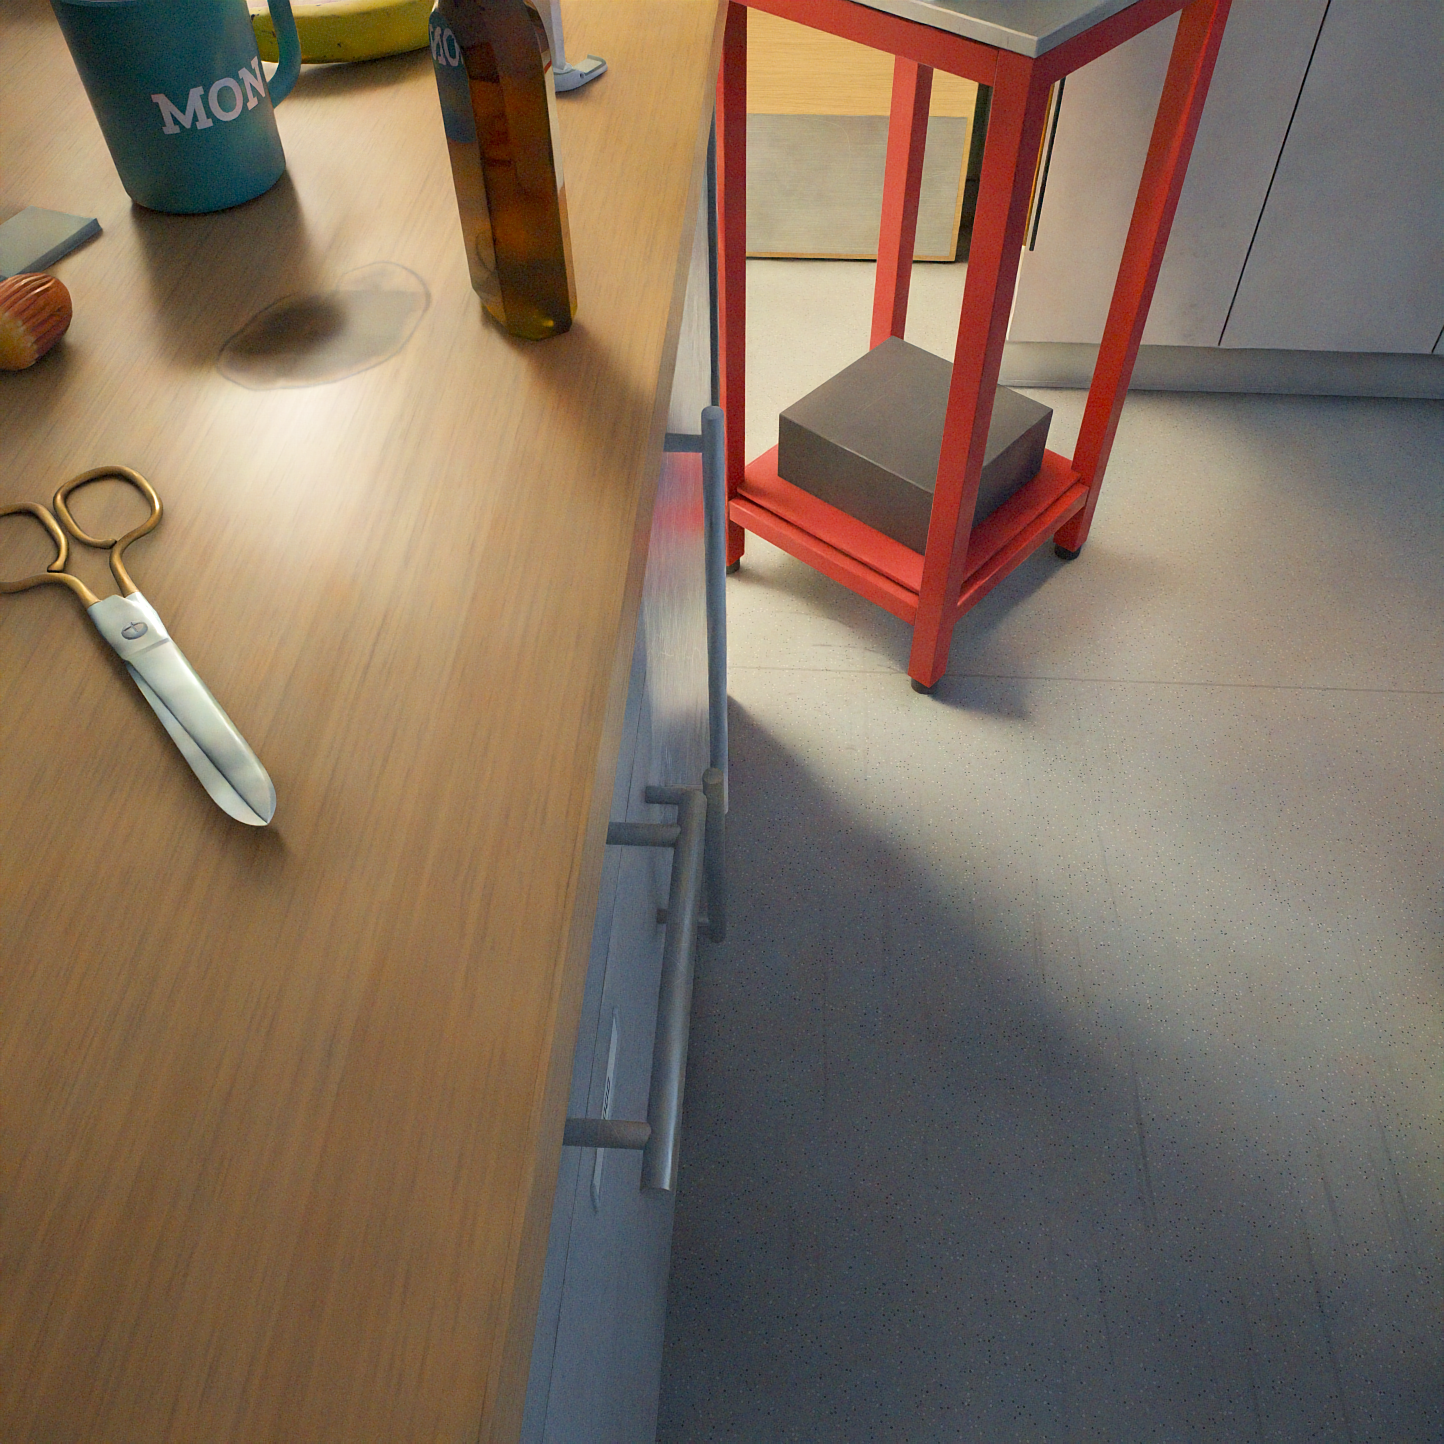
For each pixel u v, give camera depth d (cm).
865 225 224.6
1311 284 181.4
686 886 49.8
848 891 141.5
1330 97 161.6
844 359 210.2
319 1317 27.2
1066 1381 108.4
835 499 160.6
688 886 49.8
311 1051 31.3
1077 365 201.3
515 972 32.7
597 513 44.7
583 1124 43.5
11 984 32.6
